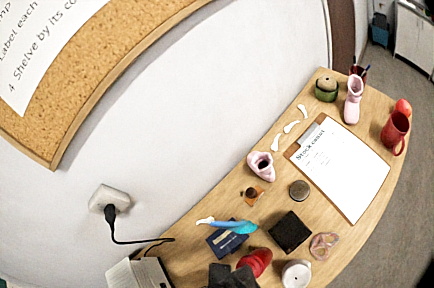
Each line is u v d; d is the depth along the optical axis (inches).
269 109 19.49
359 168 11.47
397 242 11.88
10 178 5.68
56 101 6.56
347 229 9.49
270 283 10.68
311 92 19.77
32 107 5.54
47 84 5.71
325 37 19.12
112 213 11.16
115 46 7.23
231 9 9.98
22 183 6.73
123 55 7.79
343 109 15.66
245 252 14.09
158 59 9.66
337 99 16.77
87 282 19.66
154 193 16.08
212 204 19.47
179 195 18.58
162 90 11.04
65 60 5.83
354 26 26.64
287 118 20.09
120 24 6.65
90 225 13.20
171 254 18.00
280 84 18.18
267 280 11.05
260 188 16.66
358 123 13.60
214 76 12.75
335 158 13.80
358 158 11.98
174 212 20.05
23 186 6.85
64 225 11.06
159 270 15.75
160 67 10.05
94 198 11.21
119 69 7.92
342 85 17.06
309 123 17.86
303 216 13.08
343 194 11.49
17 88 4.24
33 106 5.57
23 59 3.81
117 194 12.50
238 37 11.78
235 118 16.81
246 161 20.26
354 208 9.99
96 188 11.75
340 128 14.85
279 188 16.16
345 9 19.22
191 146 15.47
